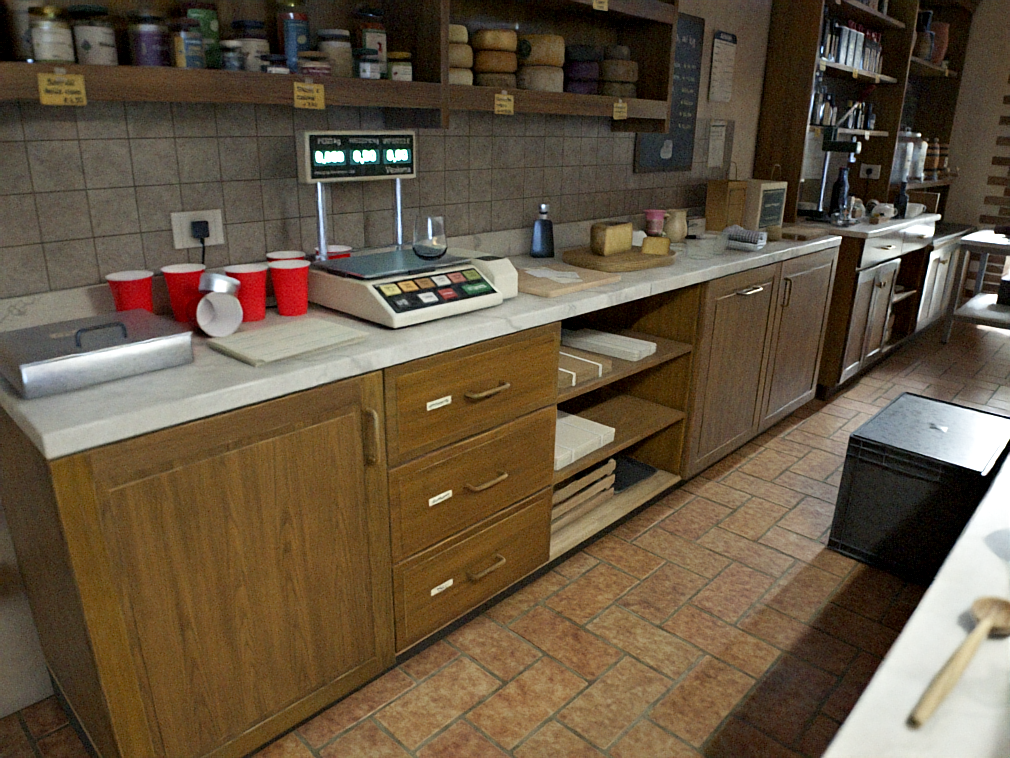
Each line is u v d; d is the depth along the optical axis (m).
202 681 1.307
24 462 1.162
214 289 1.482
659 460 2.656
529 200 2.489
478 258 1.819
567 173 2.600
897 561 2.231
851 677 1.810
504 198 2.397
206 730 1.340
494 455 1.770
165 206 1.608
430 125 1.854
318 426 1.360
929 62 4.844
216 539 1.257
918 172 4.774
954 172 5.416
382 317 1.554
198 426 1.179
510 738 1.620
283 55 1.507
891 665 0.607
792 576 2.236
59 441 1.020
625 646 1.923
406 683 1.778
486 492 1.783
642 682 1.795
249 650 1.369
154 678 1.231
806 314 3.100
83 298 1.516
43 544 1.225
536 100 2.051
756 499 2.710
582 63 2.256
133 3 1.445
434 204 2.185
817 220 3.699
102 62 1.352
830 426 3.400
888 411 2.448
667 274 2.217
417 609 1.704
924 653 0.621
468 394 1.630
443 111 1.818
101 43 1.342
